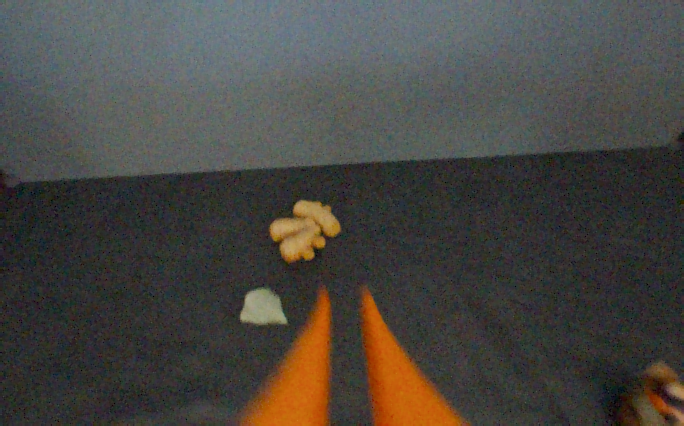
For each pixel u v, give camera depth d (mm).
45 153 651
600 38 604
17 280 496
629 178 699
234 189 669
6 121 599
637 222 595
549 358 407
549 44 602
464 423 353
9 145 631
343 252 540
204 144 673
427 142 725
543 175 708
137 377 389
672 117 746
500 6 550
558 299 471
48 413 360
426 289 484
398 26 555
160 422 354
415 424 68
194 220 598
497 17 561
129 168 694
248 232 575
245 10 516
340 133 687
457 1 538
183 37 534
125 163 685
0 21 494
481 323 443
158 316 450
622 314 453
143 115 617
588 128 743
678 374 392
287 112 642
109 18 505
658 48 629
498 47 596
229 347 417
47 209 622
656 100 710
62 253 538
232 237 566
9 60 531
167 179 696
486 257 531
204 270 511
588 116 721
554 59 623
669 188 673
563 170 722
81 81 564
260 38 546
